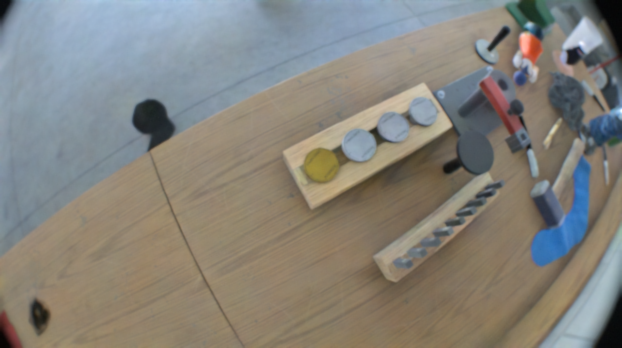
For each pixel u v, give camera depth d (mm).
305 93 507
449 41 554
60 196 1318
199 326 411
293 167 435
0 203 1272
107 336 393
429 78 527
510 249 454
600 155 517
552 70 566
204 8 1627
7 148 1367
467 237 458
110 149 1394
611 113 410
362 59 529
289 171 474
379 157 443
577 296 345
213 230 449
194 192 461
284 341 412
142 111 1165
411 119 487
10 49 1586
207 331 410
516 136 380
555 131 508
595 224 462
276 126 491
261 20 1606
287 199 464
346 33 1602
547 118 526
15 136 1390
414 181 478
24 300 386
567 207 478
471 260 449
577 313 315
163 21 1601
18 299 384
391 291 435
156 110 1148
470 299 433
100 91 1475
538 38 520
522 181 486
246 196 463
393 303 431
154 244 439
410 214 465
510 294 434
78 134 1408
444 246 454
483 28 575
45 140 1392
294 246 448
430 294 435
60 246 424
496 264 448
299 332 417
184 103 1465
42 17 1662
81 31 1595
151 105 1177
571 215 471
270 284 433
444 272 444
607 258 351
